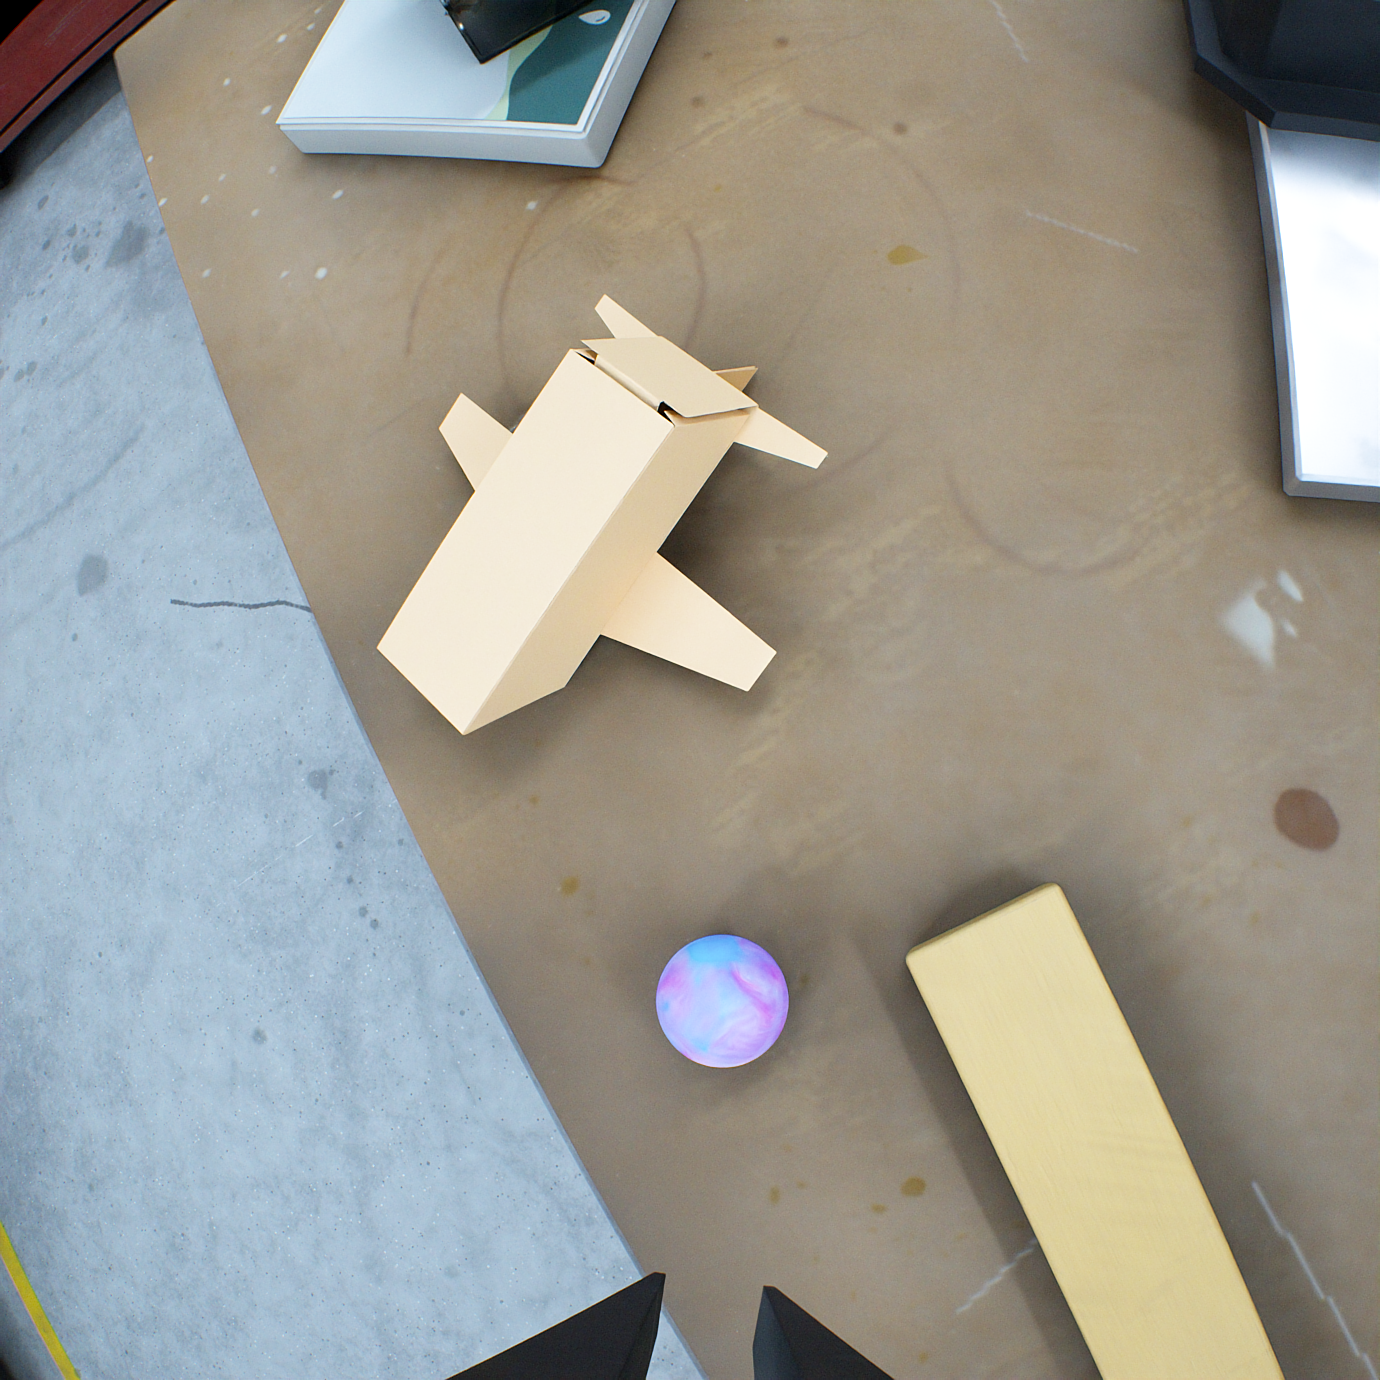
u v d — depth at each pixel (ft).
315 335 1.193
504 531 0.920
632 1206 0.956
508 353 1.125
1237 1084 0.856
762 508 1.032
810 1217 0.921
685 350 1.077
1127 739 0.924
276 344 1.206
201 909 4.104
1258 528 0.922
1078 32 1.036
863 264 1.048
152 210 4.842
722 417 0.922
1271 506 0.922
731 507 1.039
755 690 1.006
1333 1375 0.786
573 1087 0.988
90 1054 4.149
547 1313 3.542
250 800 4.120
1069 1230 0.808
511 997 1.013
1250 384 0.942
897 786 0.964
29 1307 4.078
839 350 1.039
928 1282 0.888
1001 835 0.936
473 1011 3.773
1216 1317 0.766
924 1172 0.906
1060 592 0.956
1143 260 0.983
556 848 1.027
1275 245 0.908
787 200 1.079
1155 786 0.912
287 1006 3.949
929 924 0.939
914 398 1.014
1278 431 0.930
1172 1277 0.781
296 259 1.222
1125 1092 0.816
